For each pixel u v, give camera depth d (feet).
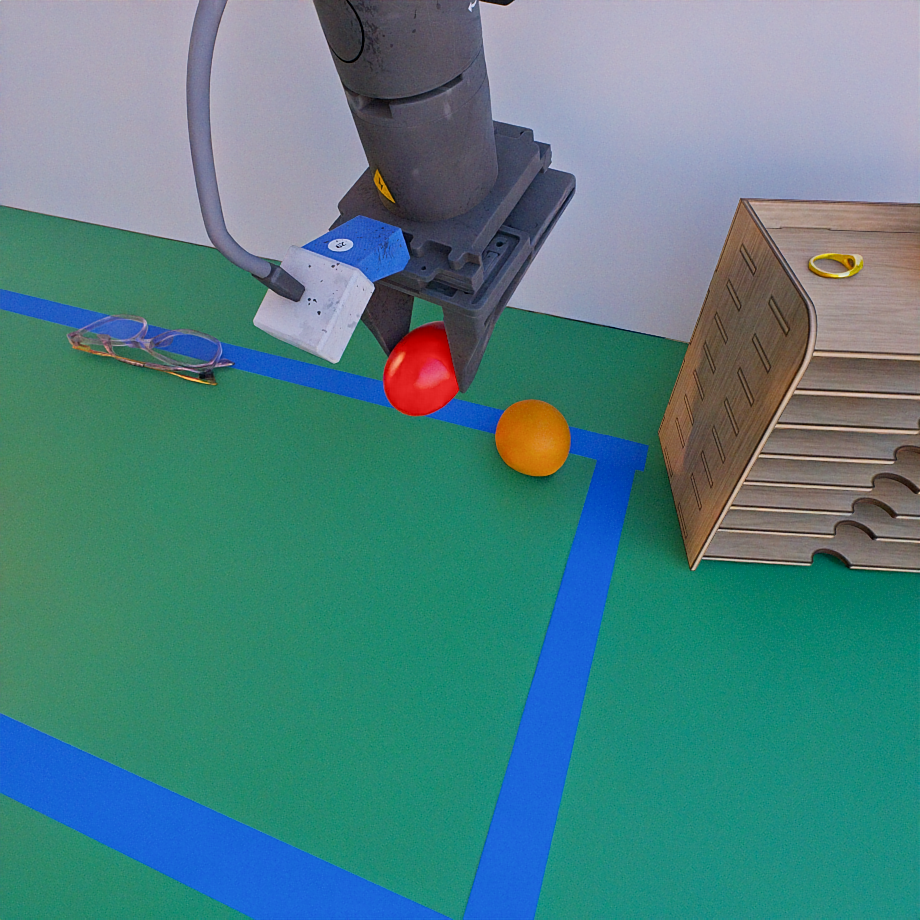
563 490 1.259
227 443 1.359
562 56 1.269
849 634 1.028
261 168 1.734
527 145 0.878
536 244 0.969
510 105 1.373
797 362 0.765
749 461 0.891
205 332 1.670
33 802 0.848
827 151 1.219
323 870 0.792
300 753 0.894
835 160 1.224
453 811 0.840
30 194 2.165
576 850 0.808
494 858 0.800
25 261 1.958
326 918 0.756
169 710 0.939
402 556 1.142
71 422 1.410
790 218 0.986
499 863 0.796
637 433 1.381
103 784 0.865
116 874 0.789
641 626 1.039
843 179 1.242
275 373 1.539
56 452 1.340
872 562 1.101
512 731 0.916
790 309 0.791
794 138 1.223
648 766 0.881
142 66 1.641
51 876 0.788
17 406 1.450
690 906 0.765
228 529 1.188
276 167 1.714
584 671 0.982
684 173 1.342
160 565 1.129
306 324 0.723
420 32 0.619
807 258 0.926
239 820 0.833
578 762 0.885
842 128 1.183
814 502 1.001
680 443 1.214
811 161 1.240
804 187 1.278
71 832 0.823
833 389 0.804
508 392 1.485
